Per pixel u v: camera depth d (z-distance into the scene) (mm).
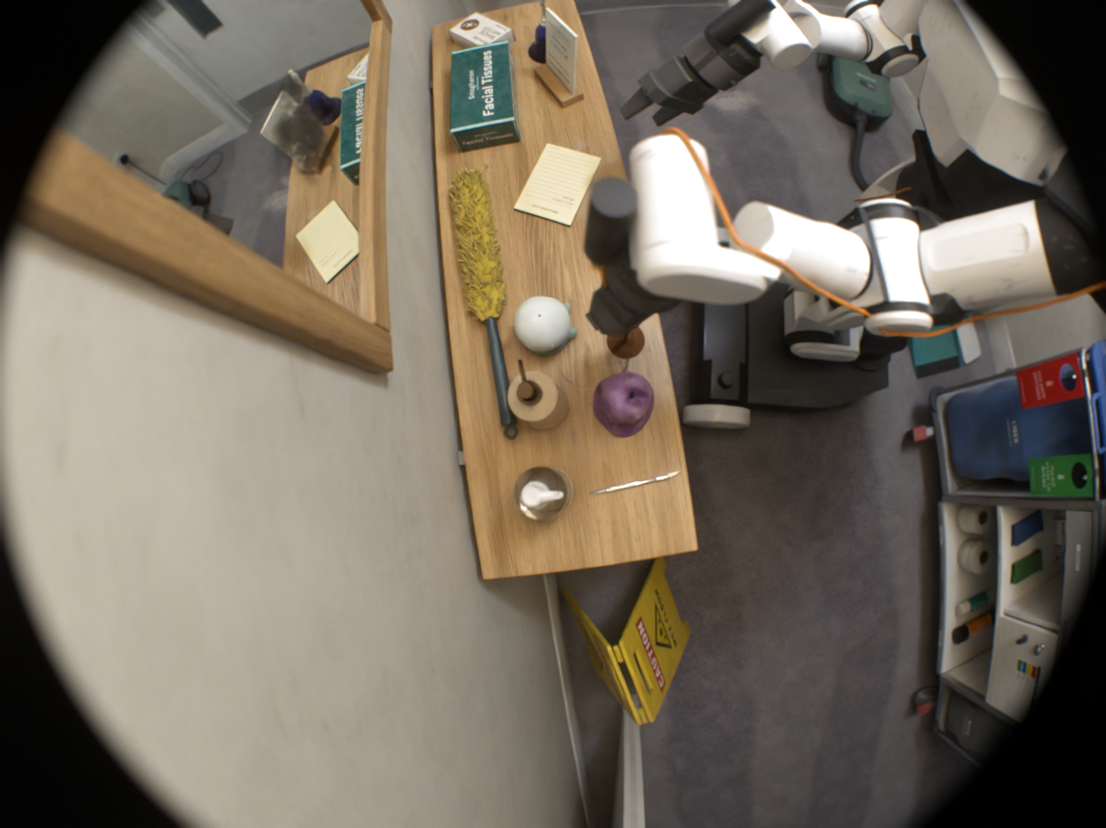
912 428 1453
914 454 1440
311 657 331
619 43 1781
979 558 1087
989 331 1428
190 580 231
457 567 729
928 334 414
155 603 197
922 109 435
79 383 171
